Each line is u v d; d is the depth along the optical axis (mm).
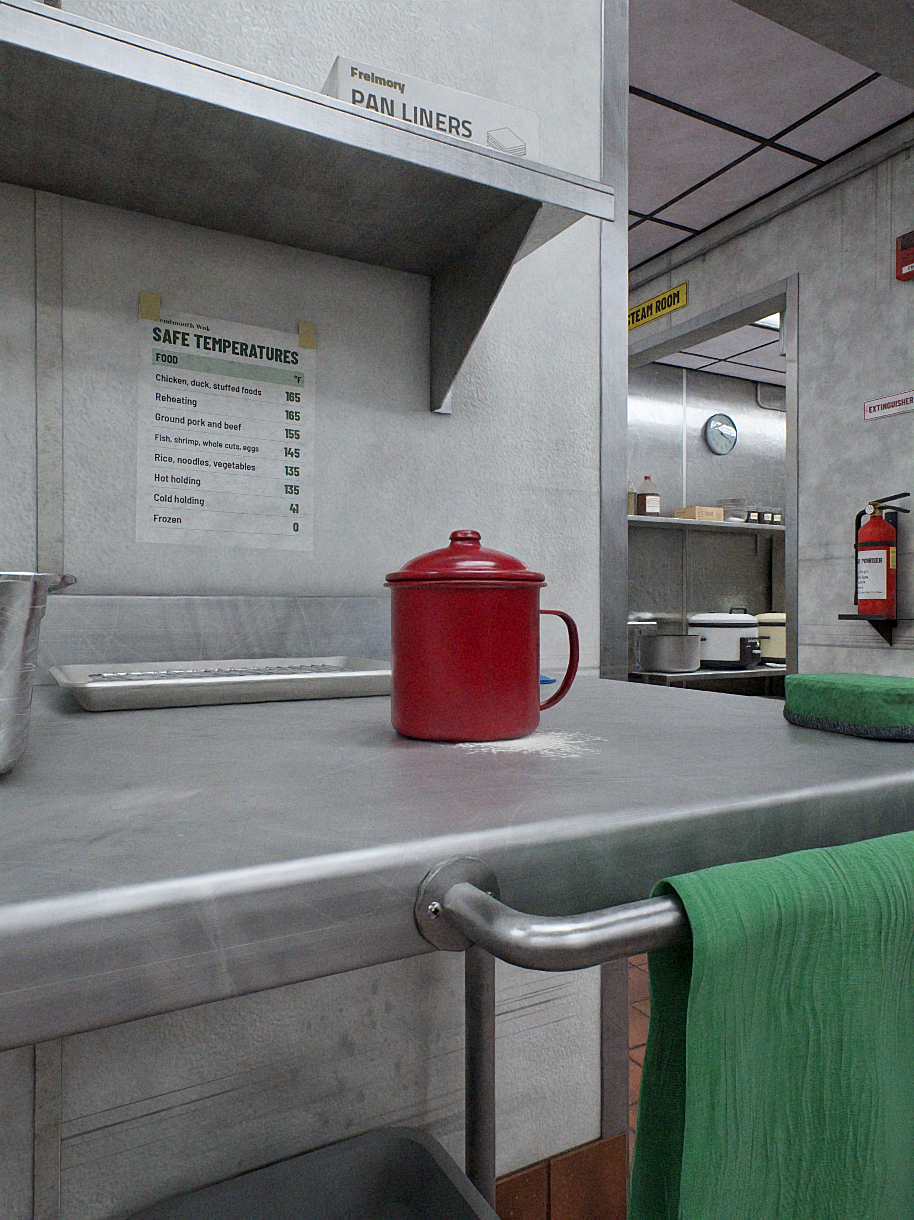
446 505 1163
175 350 983
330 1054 1080
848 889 304
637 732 551
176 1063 987
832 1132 294
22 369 909
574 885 321
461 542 539
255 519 1029
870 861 317
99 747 493
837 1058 296
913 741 515
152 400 970
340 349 1087
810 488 3051
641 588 5824
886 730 512
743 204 3291
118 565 955
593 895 325
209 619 976
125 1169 960
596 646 1292
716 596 6177
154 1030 975
